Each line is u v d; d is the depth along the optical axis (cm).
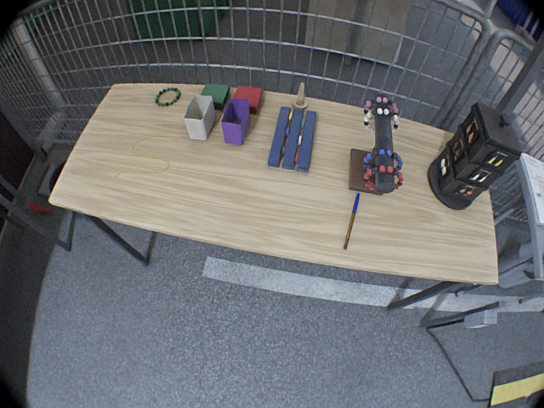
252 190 70.7
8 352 103.0
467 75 70.7
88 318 121.8
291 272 138.1
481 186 62.3
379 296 133.5
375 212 69.2
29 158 157.3
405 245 65.7
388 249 65.3
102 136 77.7
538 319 122.4
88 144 76.4
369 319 128.7
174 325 124.8
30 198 149.4
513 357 113.7
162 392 109.7
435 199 71.5
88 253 137.0
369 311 130.4
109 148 75.7
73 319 120.4
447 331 124.6
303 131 76.1
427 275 62.6
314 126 80.0
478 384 109.4
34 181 155.7
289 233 66.4
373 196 71.1
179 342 121.4
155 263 137.2
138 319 124.5
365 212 69.2
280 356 120.9
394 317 128.9
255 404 110.4
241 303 131.0
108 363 112.9
